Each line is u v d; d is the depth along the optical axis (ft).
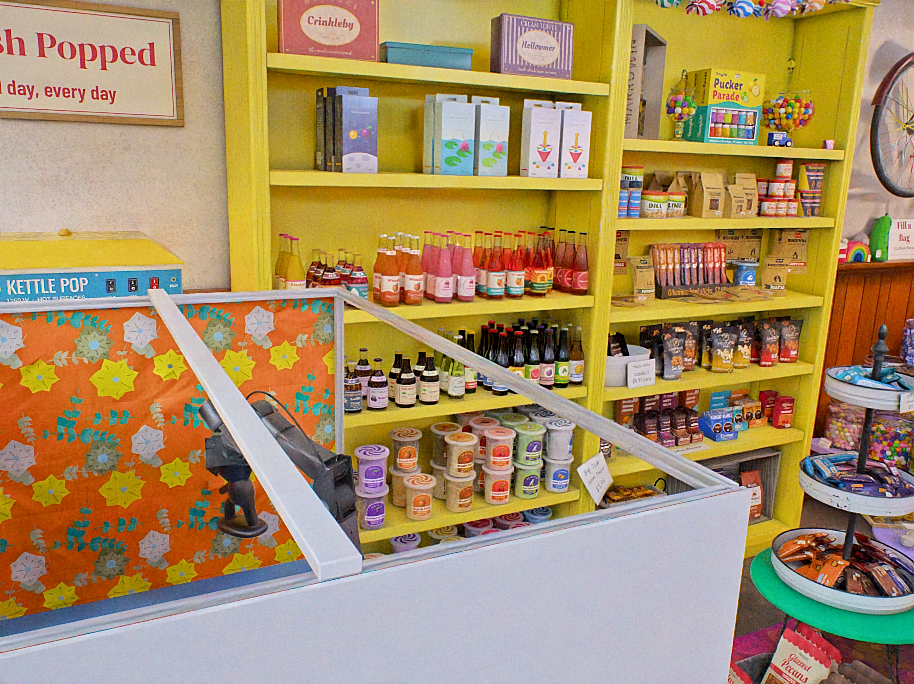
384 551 10.298
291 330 6.414
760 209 10.933
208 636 1.864
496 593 2.241
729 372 11.075
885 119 13.133
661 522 2.487
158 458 6.152
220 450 5.739
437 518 9.183
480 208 9.820
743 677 6.076
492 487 9.514
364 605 2.046
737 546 2.685
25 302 5.467
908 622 6.505
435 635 2.175
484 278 9.078
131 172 8.018
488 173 8.582
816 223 11.051
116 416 5.937
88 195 7.884
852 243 13.123
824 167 11.087
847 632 6.365
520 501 9.711
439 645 2.189
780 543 7.642
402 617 2.110
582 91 8.795
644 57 10.261
